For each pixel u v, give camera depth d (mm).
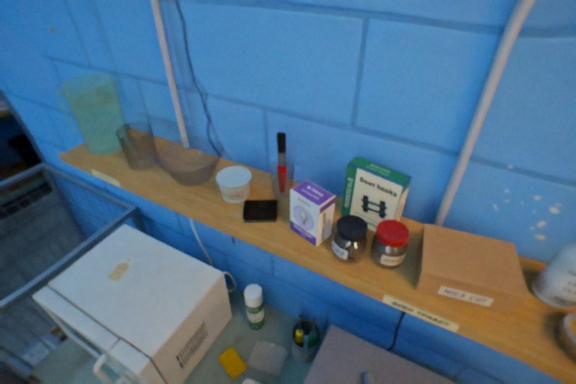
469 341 787
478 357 804
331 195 572
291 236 631
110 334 828
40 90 1145
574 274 464
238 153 818
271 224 657
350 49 543
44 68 1046
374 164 594
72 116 1137
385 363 762
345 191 637
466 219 611
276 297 1134
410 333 881
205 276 970
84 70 947
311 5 534
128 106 937
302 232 621
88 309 881
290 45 590
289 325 1119
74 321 855
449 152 558
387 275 560
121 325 847
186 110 823
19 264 2262
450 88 500
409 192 640
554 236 546
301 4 540
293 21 563
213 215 679
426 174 601
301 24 559
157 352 798
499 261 512
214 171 803
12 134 2913
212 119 795
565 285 478
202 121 817
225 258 1162
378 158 631
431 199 625
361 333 1001
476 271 498
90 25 824
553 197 512
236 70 679
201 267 996
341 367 756
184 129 846
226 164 828
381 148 616
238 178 693
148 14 711
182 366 996
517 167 516
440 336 829
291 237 629
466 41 455
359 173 591
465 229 624
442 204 596
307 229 603
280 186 716
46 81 1087
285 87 644
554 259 487
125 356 785
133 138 931
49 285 943
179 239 1255
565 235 537
